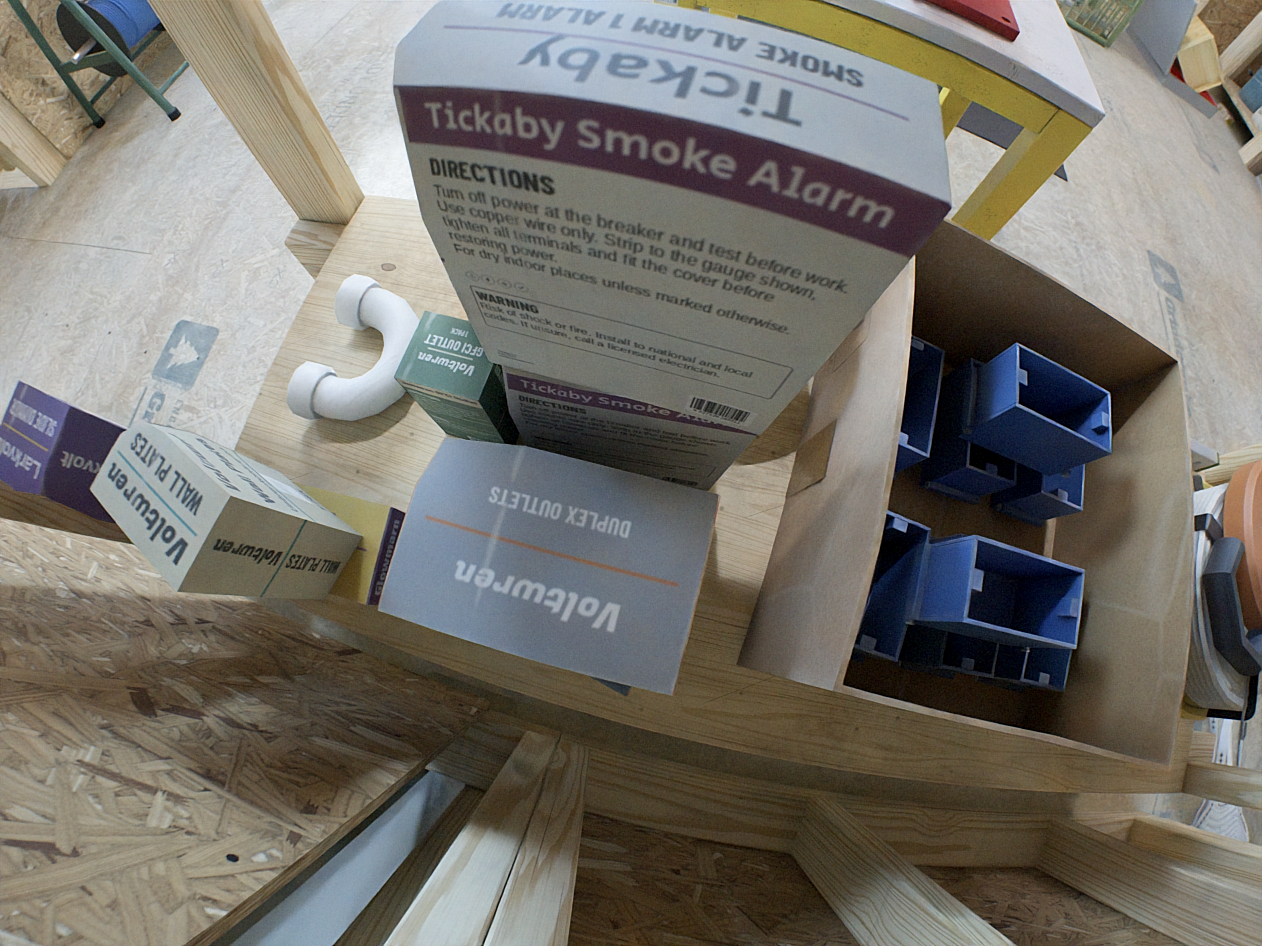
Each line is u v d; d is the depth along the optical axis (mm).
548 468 273
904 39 276
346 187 470
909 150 98
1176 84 1053
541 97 101
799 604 316
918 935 258
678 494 271
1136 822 476
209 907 117
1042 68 250
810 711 380
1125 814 503
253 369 686
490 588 256
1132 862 342
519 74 102
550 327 210
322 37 924
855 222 111
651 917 328
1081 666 324
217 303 717
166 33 940
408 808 469
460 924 181
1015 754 365
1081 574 265
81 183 824
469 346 324
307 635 553
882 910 309
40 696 167
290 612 598
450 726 435
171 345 697
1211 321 777
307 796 225
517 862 255
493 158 124
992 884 433
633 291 168
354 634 594
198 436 225
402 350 413
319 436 431
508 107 106
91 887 92
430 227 162
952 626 289
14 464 165
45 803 110
